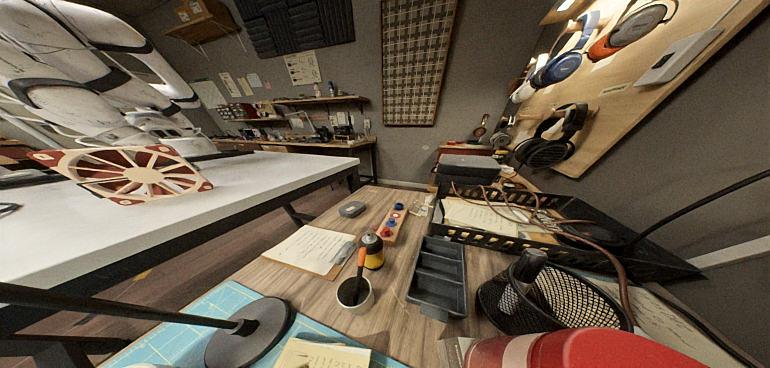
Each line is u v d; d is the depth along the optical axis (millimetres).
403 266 250
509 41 1012
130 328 657
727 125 210
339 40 1280
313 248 282
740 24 207
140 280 861
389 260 261
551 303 191
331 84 1484
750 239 174
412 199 475
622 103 324
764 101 189
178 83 461
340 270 241
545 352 52
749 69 206
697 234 209
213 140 1991
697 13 249
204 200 280
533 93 682
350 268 247
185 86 481
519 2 903
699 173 221
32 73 243
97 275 179
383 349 158
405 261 259
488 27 1001
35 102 263
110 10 1620
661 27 293
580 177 405
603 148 337
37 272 146
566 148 401
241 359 143
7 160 606
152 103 408
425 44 1108
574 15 593
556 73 481
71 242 180
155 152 255
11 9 251
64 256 161
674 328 167
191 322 114
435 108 1355
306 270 241
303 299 203
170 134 419
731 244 184
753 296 164
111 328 657
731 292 176
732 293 175
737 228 183
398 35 1121
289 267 246
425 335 168
